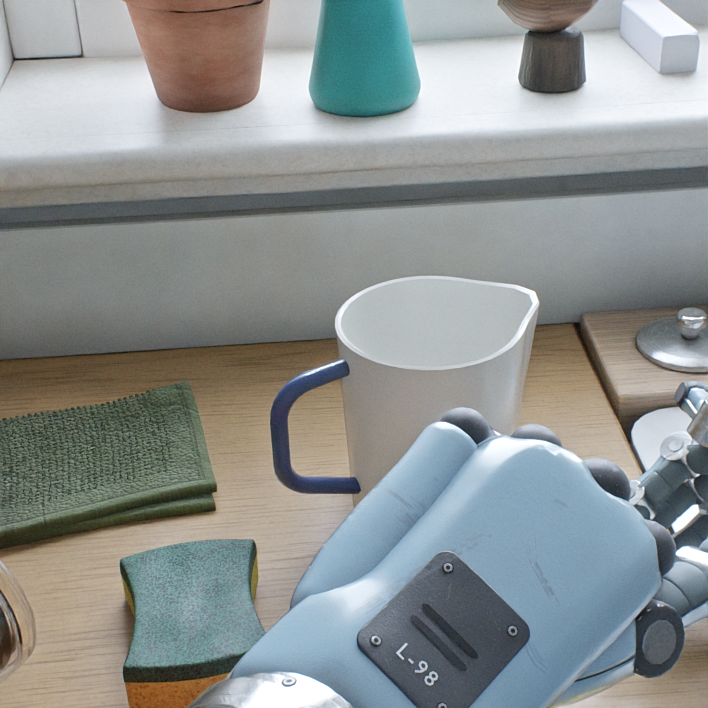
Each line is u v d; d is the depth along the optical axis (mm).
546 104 846
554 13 839
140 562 642
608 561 359
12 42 954
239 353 869
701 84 868
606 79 884
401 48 827
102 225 823
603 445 762
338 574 351
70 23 949
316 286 858
